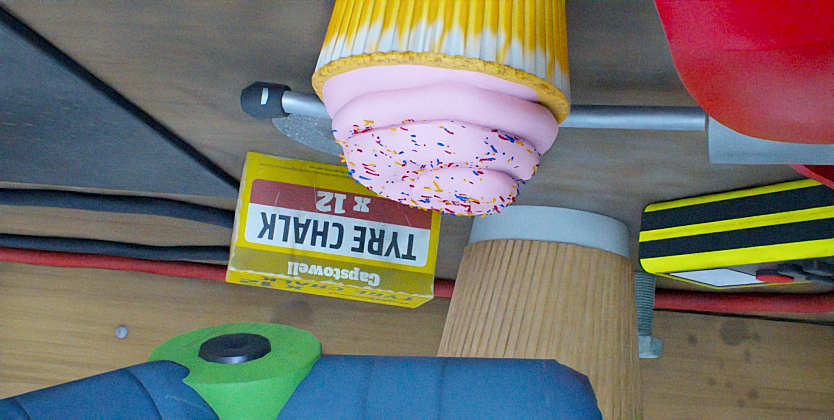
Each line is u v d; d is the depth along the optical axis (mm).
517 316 514
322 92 290
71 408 90
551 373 97
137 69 402
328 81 282
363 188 501
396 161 274
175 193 576
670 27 166
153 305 867
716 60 166
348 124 278
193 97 426
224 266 825
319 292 522
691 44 166
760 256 443
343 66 271
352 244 496
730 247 454
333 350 832
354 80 273
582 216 529
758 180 448
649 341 649
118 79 416
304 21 338
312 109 373
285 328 106
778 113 183
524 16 270
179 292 865
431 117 268
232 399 95
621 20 310
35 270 892
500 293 521
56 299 883
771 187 444
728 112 188
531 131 275
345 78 275
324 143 463
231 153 504
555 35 278
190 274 826
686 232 475
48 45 382
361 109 273
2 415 89
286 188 496
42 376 872
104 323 871
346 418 95
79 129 473
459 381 96
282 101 372
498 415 94
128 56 389
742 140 329
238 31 352
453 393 95
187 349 102
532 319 512
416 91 266
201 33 358
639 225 548
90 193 627
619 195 496
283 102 372
